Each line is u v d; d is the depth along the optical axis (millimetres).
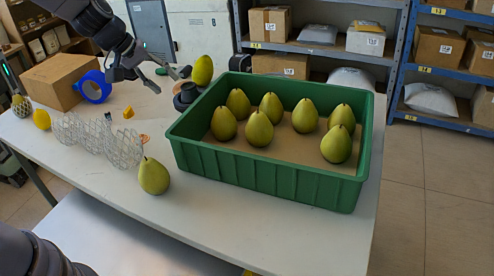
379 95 815
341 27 2138
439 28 1597
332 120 642
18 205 1639
